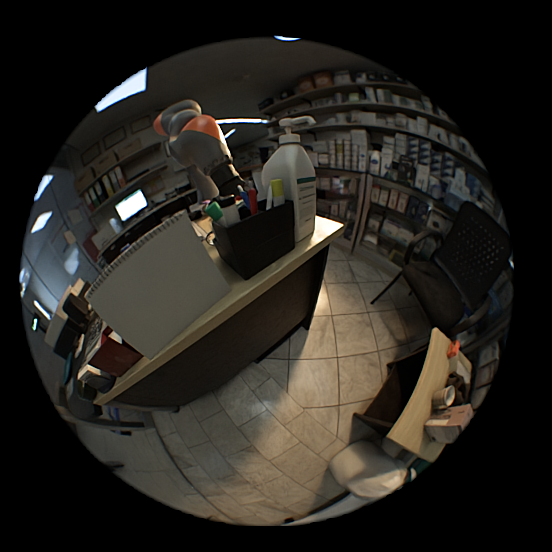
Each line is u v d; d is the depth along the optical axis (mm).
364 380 553
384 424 184
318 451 311
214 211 169
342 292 1027
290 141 146
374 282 1023
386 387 409
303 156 167
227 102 913
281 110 1119
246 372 738
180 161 225
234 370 518
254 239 190
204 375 379
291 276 384
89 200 458
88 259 1733
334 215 1360
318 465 232
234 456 329
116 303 103
